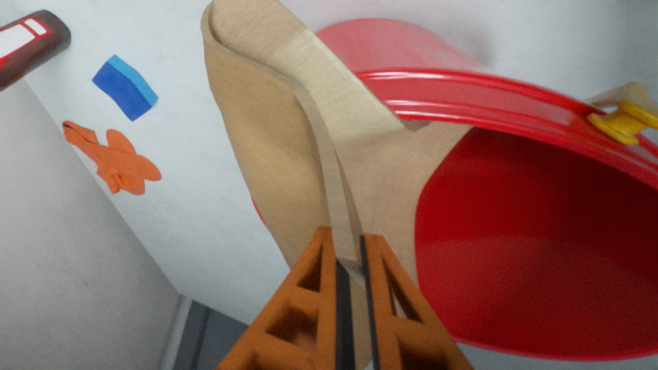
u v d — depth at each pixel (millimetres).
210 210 432
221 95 109
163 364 658
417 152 144
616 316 89
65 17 401
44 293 530
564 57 156
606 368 217
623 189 87
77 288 580
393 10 193
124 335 620
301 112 82
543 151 124
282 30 115
